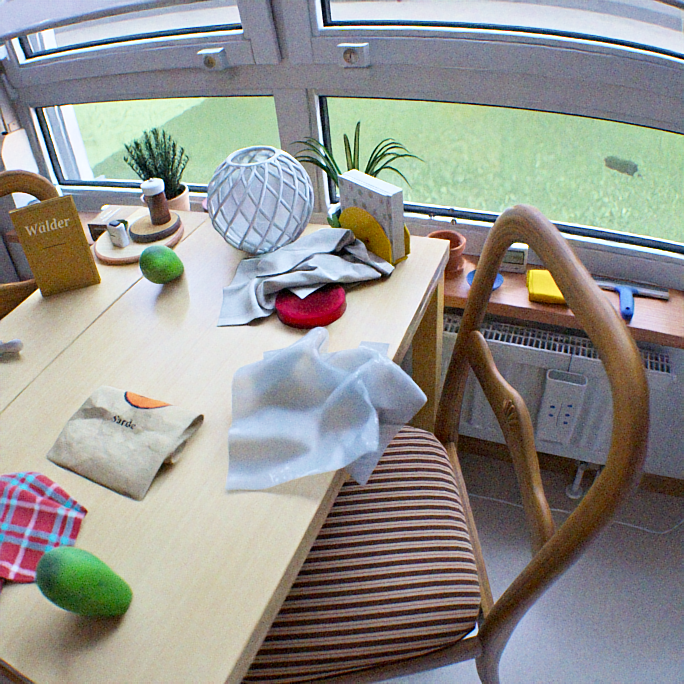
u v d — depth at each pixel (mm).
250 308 894
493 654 789
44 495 650
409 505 894
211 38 1230
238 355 835
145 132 1408
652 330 1075
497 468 1530
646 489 1394
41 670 484
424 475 942
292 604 786
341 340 839
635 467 479
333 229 990
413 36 1074
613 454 506
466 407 1366
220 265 1038
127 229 1169
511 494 1459
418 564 814
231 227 964
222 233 1012
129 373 828
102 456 687
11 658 492
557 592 1226
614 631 1119
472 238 1324
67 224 954
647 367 1103
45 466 700
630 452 480
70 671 485
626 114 1007
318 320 859
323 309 867
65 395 804
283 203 945
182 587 557
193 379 804
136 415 725
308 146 1345
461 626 761
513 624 705
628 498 491
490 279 868
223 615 530
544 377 1218
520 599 651
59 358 874
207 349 853
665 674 994
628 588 1196
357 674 758
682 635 1059
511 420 754
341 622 763
